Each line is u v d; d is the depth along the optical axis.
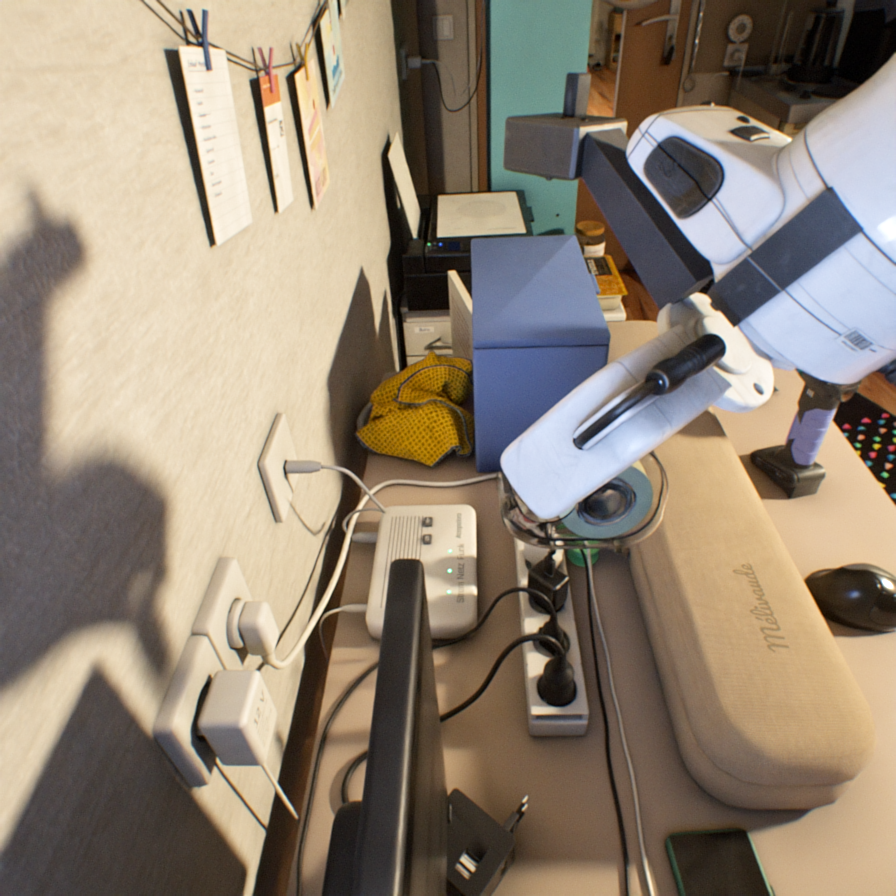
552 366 0.809
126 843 0.356
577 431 0.231
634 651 0.692
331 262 0.901
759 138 0.245
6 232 0.276
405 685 0.273
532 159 0.294
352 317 1.045
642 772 0.594
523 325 0.811
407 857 0.233
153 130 0.405
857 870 0.527
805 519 0.830
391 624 0.297
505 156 0.303
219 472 0.496
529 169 0.297
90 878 0.324
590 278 0.909
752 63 2.563
